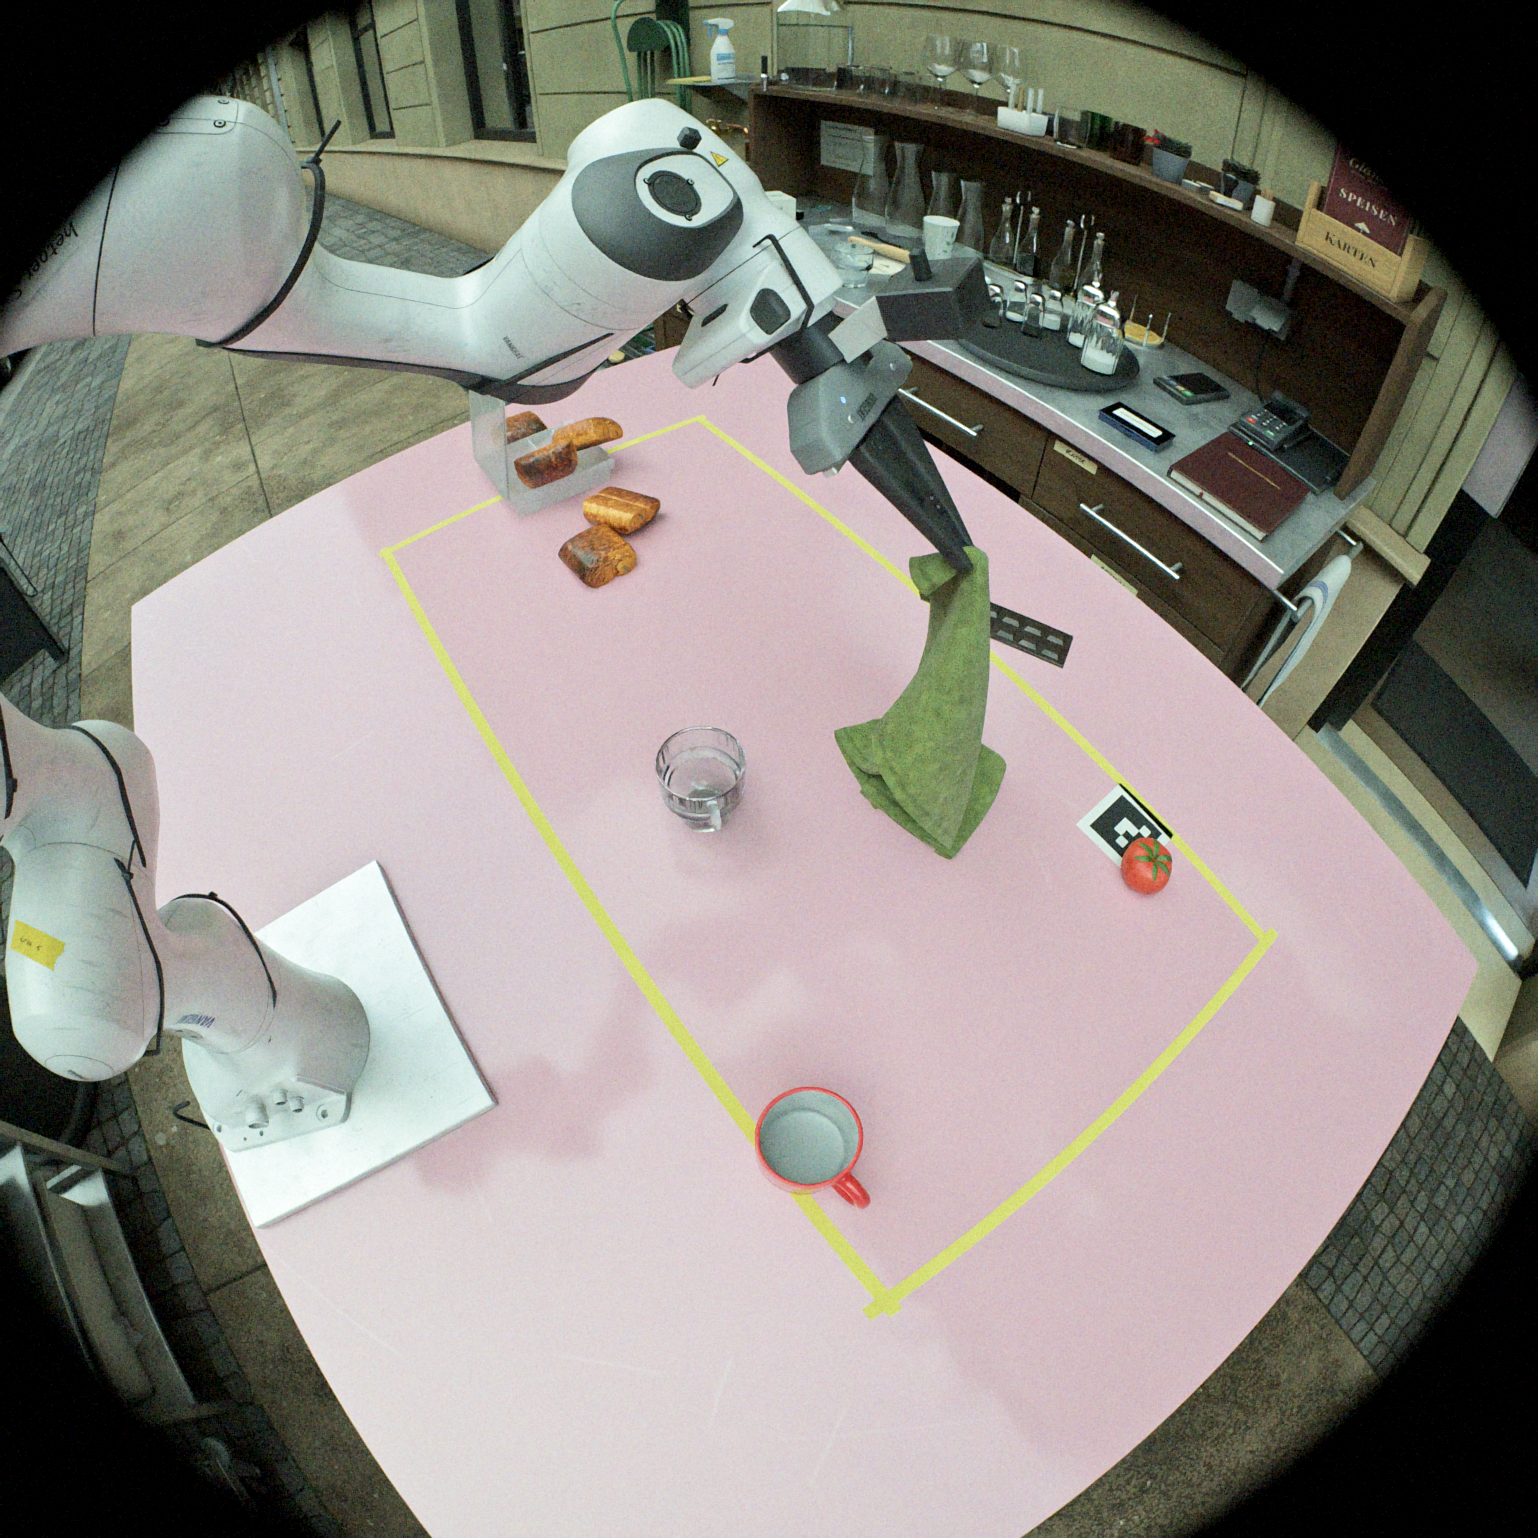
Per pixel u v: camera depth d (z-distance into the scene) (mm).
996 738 844
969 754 646
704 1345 519
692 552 1021
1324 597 976
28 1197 803
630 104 310
